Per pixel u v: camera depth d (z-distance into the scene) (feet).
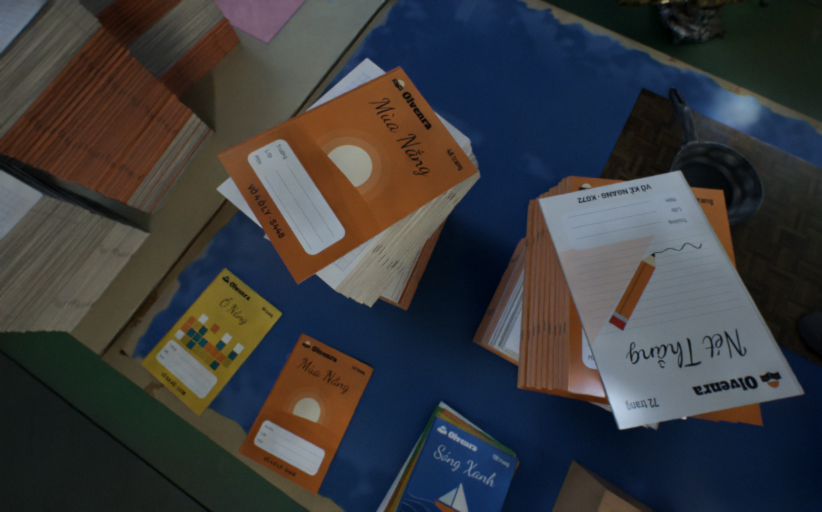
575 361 0.984
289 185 1.089
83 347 4.417
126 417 4.194
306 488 1.856
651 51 2.717
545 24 2.780
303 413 1.959
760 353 0.940
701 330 0.975
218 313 2.104
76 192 2.336
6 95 1.406
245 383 2.008
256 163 1.093
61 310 1.954
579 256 1.085
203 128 2.371
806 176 2.412
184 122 2.223
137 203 2.144
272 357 2.050
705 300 1.004
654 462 1.912
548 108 2.556
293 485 1.870
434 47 2.705
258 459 1.892
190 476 4.026
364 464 1.898
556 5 6.092
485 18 2.792
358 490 1.863
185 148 2.298
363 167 1.141
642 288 1.032
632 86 2.617
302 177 1.102
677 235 1.084
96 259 2.005
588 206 1.147
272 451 1.904
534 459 1.911
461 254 2.237
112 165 1.920
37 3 1.424
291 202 1.076
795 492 1.877
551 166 2.421
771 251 2.257
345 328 2.100
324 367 2.028
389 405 1.982
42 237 1.692
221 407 1.972
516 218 2.310
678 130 2.508
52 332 4.465
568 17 2.802
